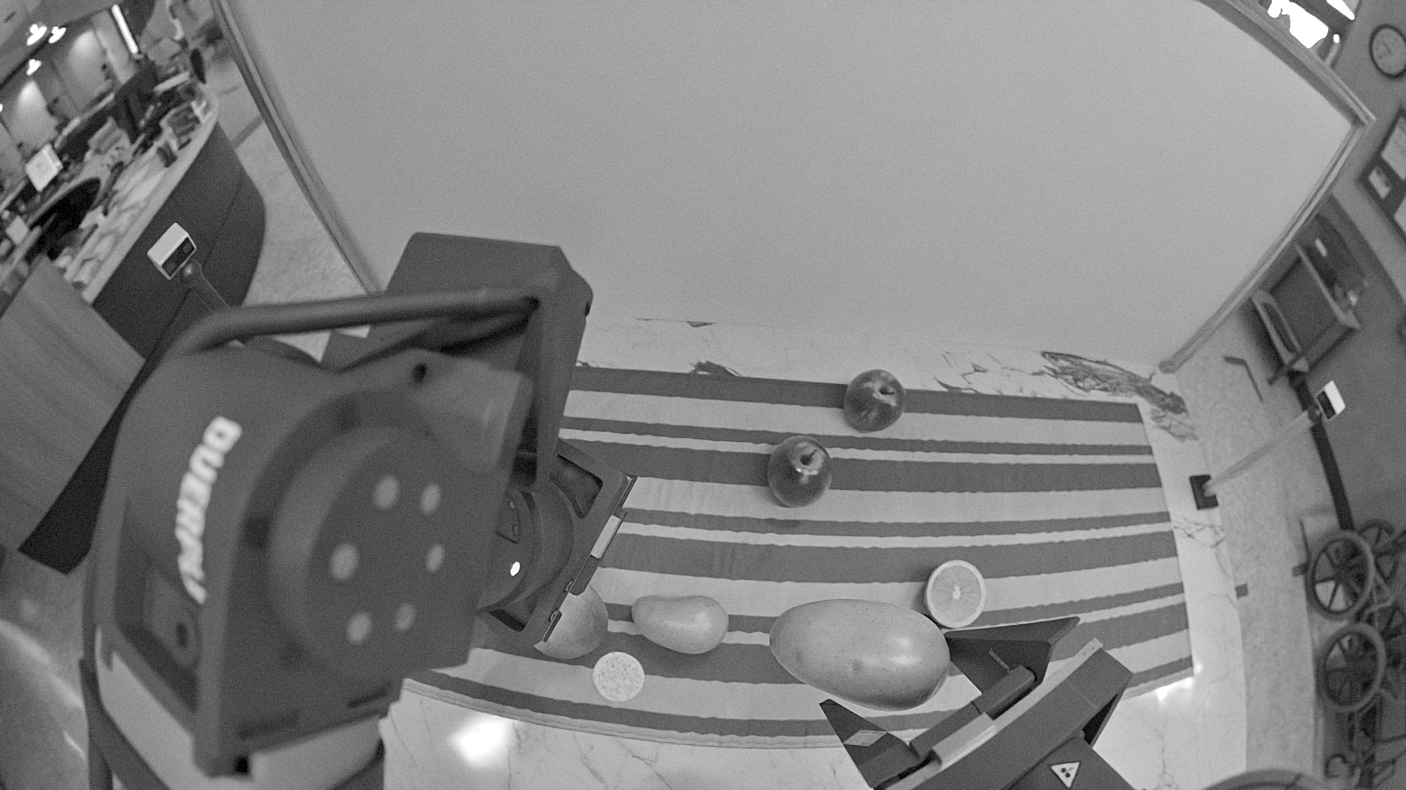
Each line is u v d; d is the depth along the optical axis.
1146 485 0.558
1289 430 0.364
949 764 0.121
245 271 1.948
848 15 0.357
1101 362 0.683
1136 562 0.499
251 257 2.015
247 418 0.062
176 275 1.452
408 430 0.093
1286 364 1.403
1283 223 0.367
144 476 0.056
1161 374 0.667
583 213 0.582
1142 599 0.469
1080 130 0.391
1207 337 0.568
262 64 0.387
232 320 0.078
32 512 0.863
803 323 0.714
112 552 0.052
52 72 4.760
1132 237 0.482
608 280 0.677
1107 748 0.371
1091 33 0.304
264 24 0.347
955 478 0.590
